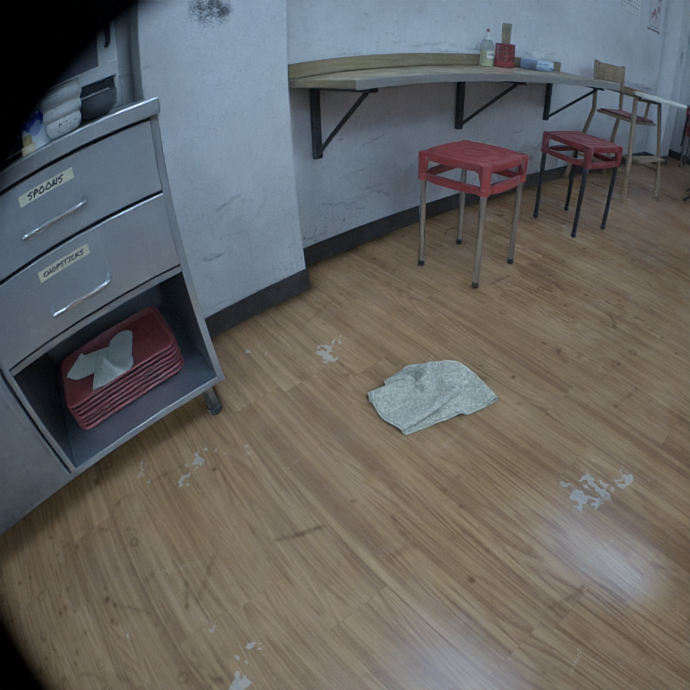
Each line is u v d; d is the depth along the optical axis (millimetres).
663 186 2912
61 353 1031
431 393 1223
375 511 970
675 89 2935
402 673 717
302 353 1327
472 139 1938
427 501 995
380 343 1371
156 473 985
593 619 798
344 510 966
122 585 756
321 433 1116
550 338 1426
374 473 1041
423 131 1705
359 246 1820
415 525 950
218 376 1048
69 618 656
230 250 1251
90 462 832
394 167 1722
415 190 1887
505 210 2170
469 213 2112
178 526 890
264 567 850
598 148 1679
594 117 2567
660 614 794
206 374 1049
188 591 782
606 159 1872
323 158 1455
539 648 758
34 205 462
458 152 1393
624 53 2351
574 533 944
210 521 911
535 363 1337
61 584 710
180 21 664
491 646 762
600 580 861
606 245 1969
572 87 2210
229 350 1328
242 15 776
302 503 970
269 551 878
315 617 785
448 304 1531
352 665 721
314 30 1072
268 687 665
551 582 861
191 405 1157
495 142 2062
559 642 765
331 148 1452
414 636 773
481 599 834
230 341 1359
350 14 1109
